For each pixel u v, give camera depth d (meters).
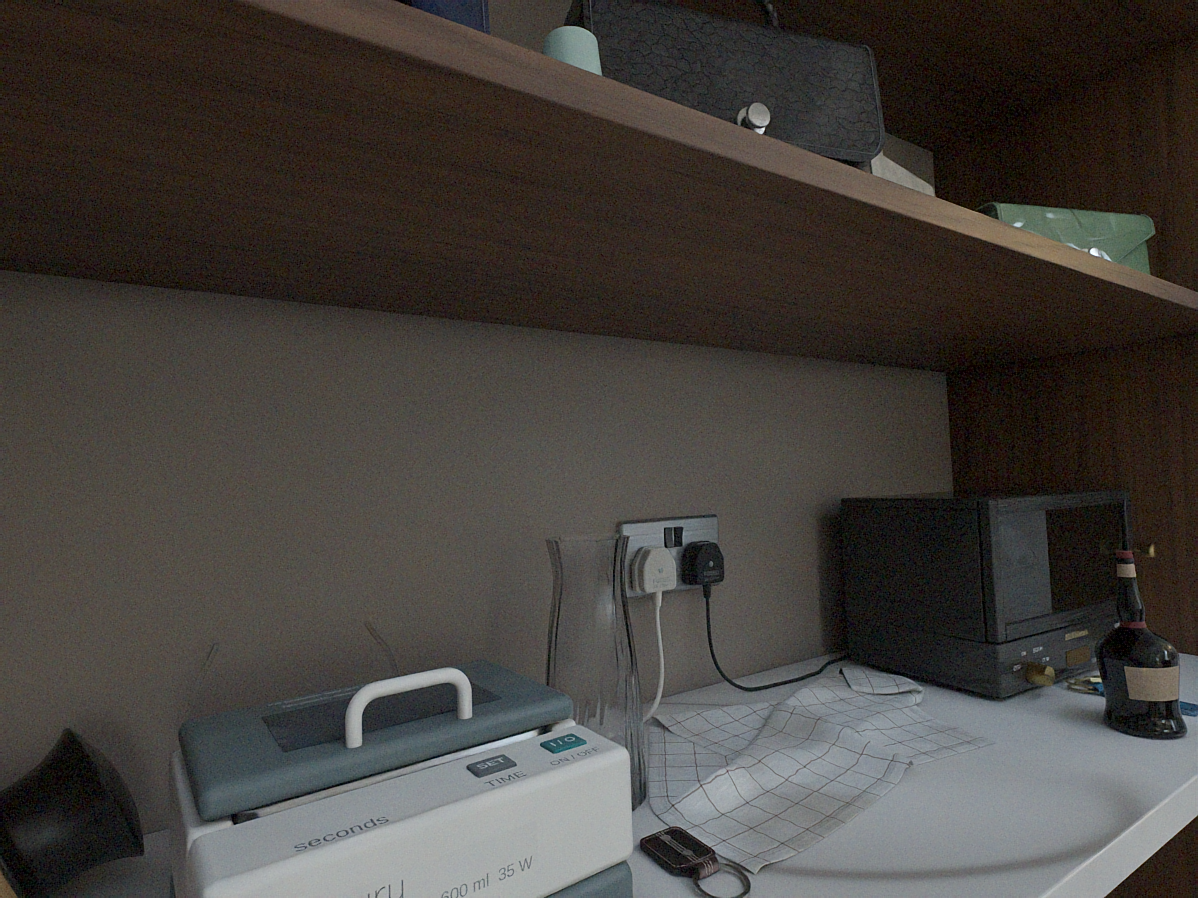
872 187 0.407
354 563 0.586
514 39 0.707
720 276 0.541
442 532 0.631
